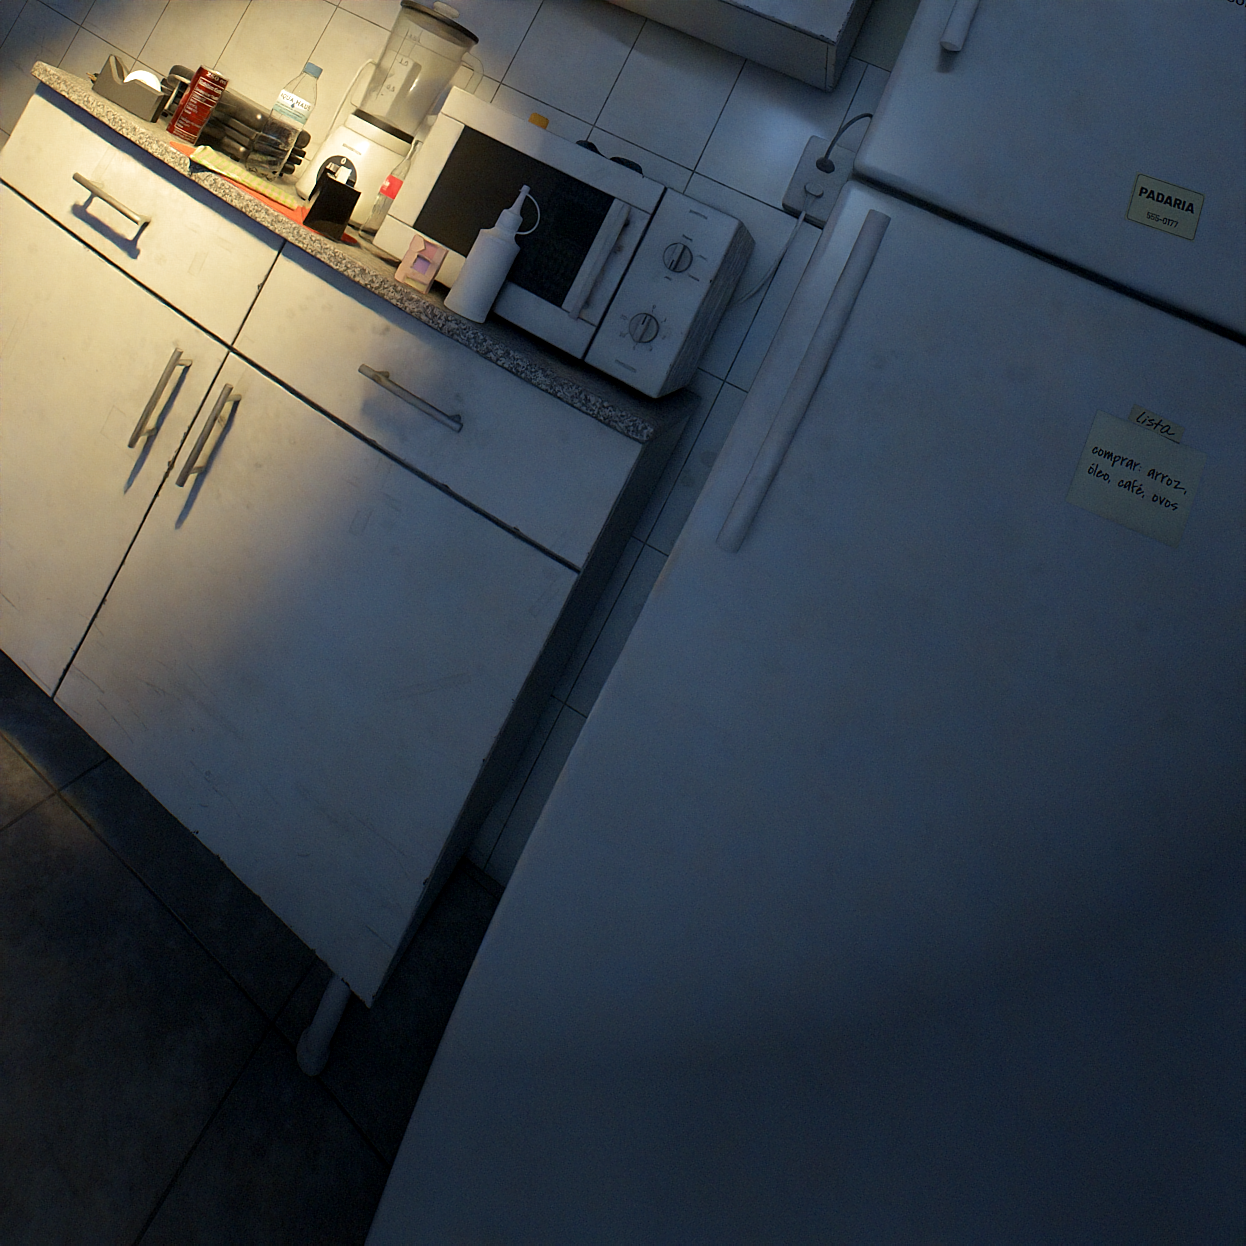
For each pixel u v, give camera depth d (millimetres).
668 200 1232
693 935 746
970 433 832
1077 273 911
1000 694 754
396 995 1086
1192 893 685
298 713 1044
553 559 1045
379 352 1172
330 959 952
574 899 773
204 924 1055
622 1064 730
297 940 1091
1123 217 861
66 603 1151
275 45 1916
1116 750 722
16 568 1182
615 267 1219
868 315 888
